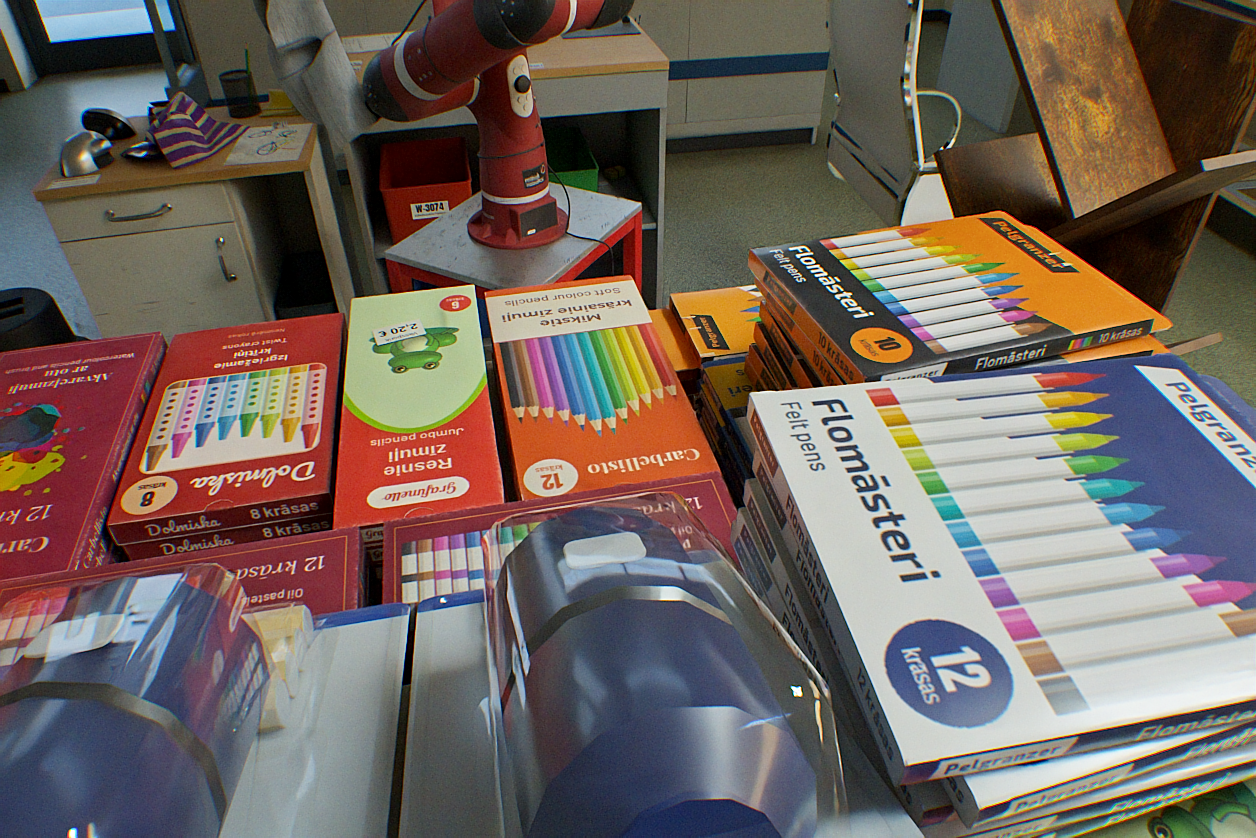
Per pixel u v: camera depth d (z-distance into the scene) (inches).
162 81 192.74
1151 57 50.03
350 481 14.01
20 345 82.15
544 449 14.94
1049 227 58.42
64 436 15.23
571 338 17.66
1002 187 57.68
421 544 12.72
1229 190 123.25
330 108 58.22
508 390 16.27
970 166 57.13
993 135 162.96
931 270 15.05
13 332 81.27
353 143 84.52
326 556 12.52
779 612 10.08
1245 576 7.89
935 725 6.73
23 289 87.27
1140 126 50.22
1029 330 13.52
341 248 87.64
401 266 64.74
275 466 14.76
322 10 54.93
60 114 176.69
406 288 66.52
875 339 13.30
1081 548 8.20
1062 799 7.51
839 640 7.78
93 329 109.63
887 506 8.67
